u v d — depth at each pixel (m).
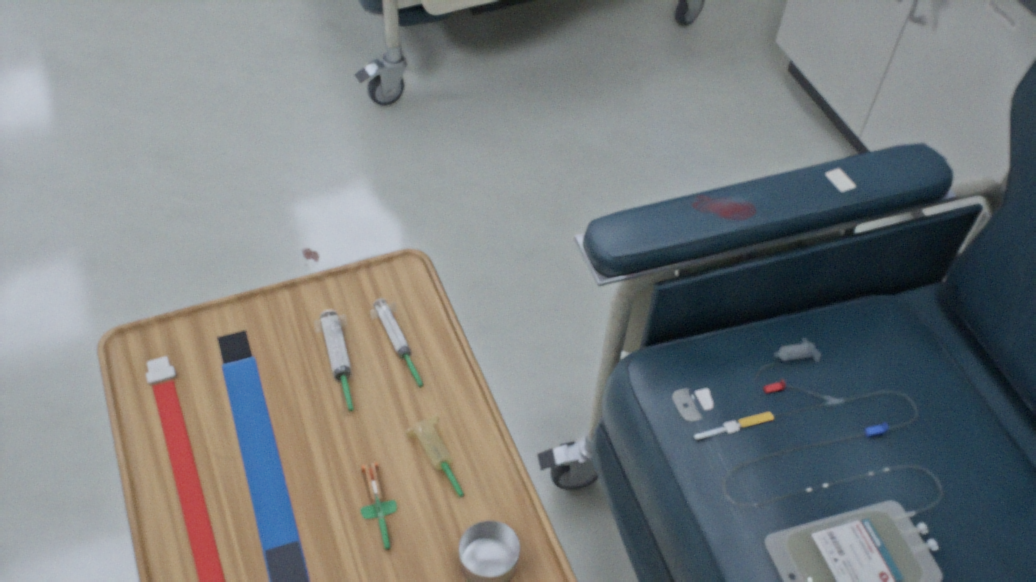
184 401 1.140
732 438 1.444
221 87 2.666
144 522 1.049
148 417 1.126
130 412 1.129
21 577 1.834
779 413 1.477
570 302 2.265
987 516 1.412
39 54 2.721
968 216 1.631
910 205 1.550
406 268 1.270
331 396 1.151
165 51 2.748
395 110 2.635
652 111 2.667
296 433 1.120
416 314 1.227
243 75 2.699
